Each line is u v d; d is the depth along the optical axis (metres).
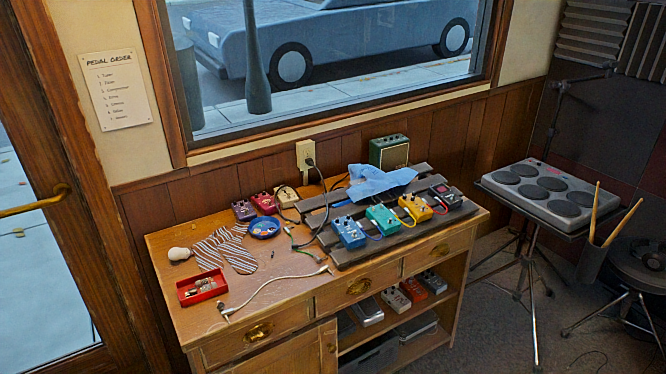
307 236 1.475
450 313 1.912
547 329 2.093
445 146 2.129
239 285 1.277
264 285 1.272
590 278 1.566
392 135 1.822
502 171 1.828
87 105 1.226
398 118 1.875
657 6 1.762
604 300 2.247
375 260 1.362
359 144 1.829
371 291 1.463
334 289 1.354
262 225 1.524
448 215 1.510
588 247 1.522
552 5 2.065
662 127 1.892
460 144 2.183
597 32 1.999
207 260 1.370
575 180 1.768
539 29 2.096
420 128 1.978
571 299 2.257
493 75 2.061
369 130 1.822
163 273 1.328
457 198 1.528
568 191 1.696
